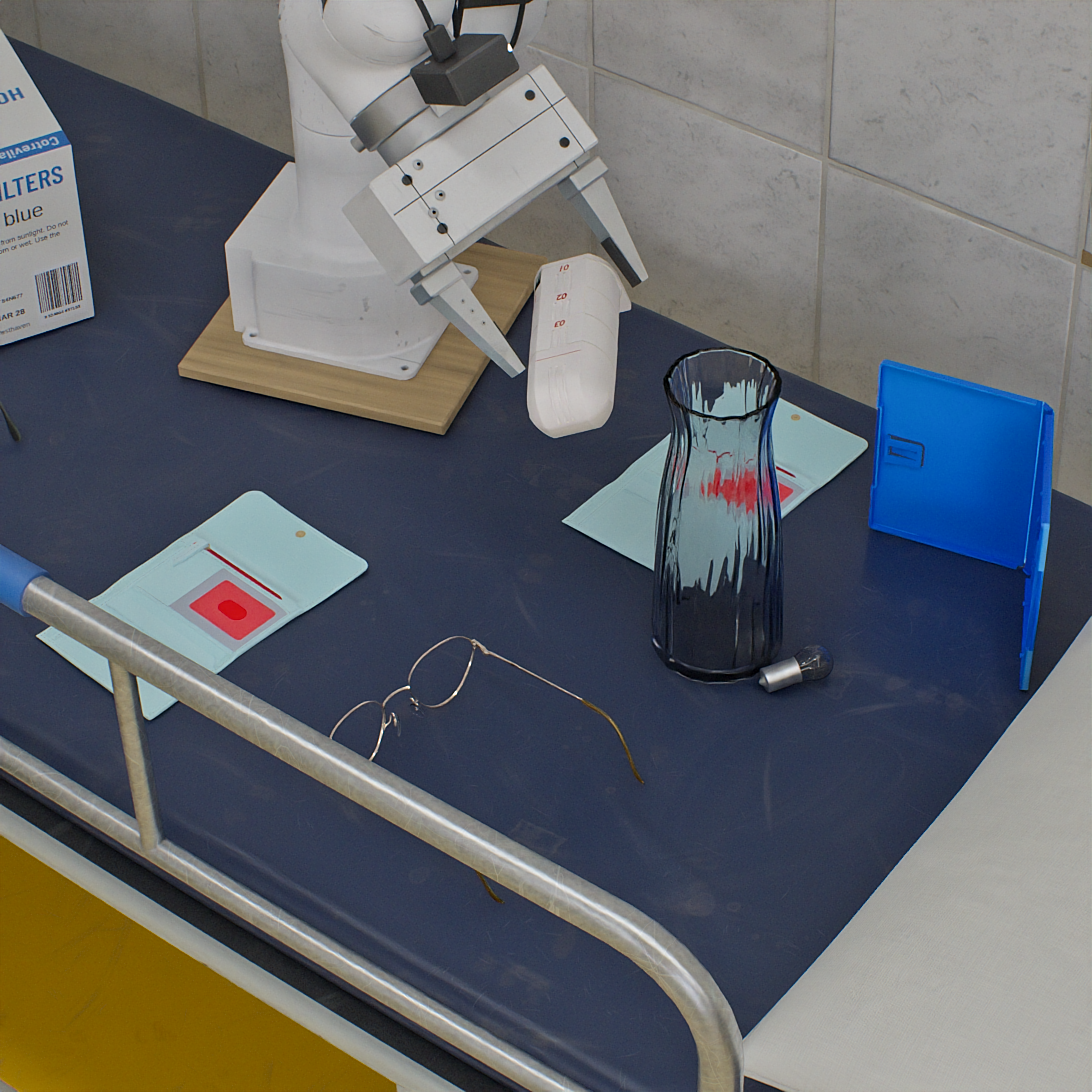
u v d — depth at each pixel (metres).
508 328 1.993
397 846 1.644
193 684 1.434
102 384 1.964
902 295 2.007
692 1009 1.312
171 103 2.406
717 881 1.620
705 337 1.992
